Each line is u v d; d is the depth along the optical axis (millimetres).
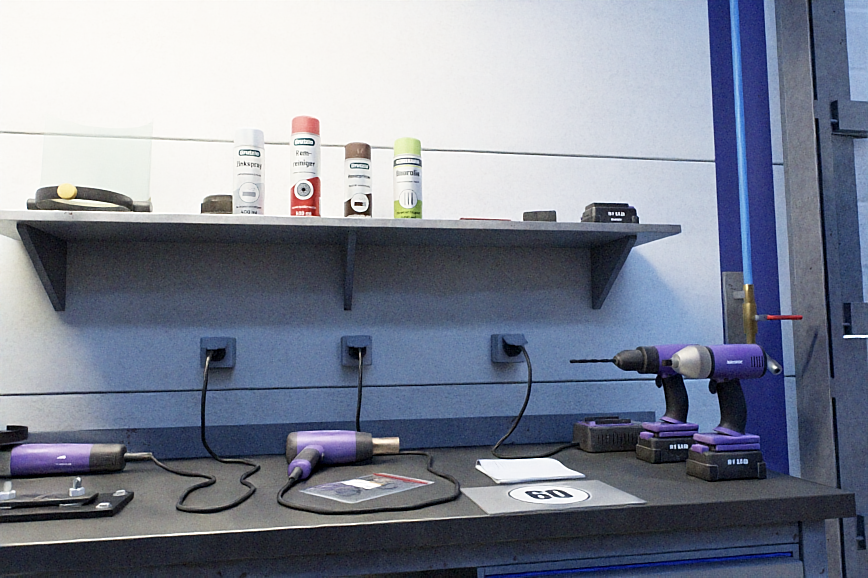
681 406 1386
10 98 1504
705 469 1178
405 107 1670
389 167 1650
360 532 929
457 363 1641
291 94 1620
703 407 1750
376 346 1608
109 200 1302
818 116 1764
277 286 1577
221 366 1484
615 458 1415
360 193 1486
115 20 1559
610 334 1720
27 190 1495
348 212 1488
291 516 971
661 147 1790
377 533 934
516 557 1012
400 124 1664
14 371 1460
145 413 1502
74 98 1529
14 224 1291
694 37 1835
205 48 1592
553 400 1678
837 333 1723
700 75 1829
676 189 1787
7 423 1449
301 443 1341
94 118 1533
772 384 1791
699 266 1781
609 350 1716
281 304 1575
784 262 1829
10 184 1489
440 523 951
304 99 1625
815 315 1734
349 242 1415
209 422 1525
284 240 1531
